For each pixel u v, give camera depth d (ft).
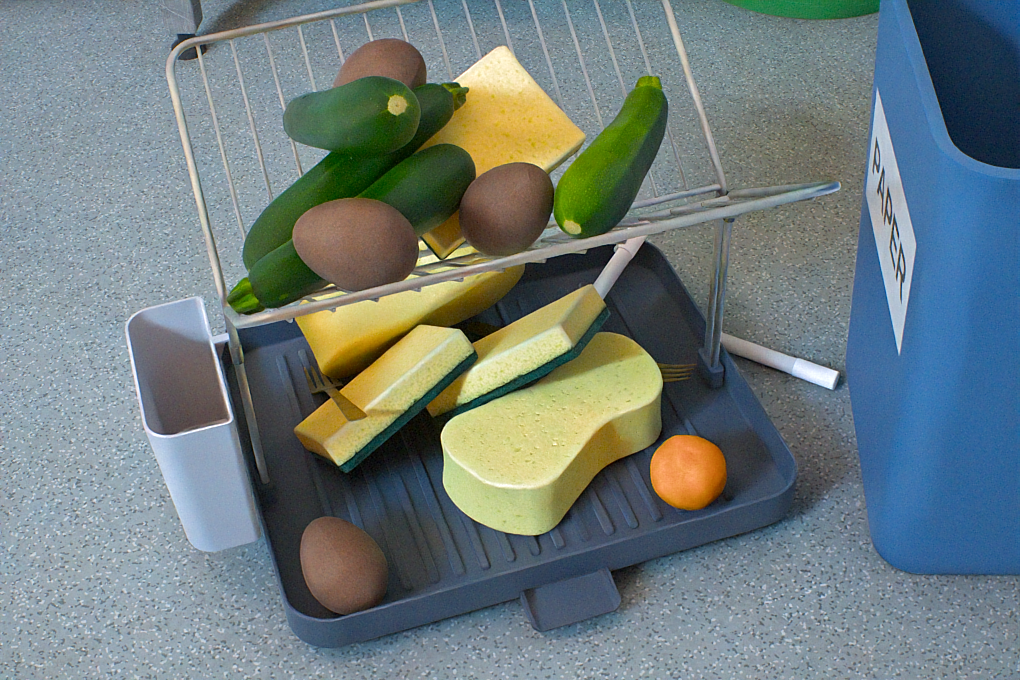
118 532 3.677
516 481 3.429
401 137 2.834
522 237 3.114
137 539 3.659
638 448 3.707
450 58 5.314
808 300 4.270
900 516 3.373
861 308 3.715
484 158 3.310
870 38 5.369
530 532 3.518
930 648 3.345
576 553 3.378
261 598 3.514
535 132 3.343
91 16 5.656
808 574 3.522
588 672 3.333
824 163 4.777
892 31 3.142
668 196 3.481
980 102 3.554
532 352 3.504
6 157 4.943
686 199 4.645
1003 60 3.468
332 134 2.930
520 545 3.531
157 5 5.697
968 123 3.598
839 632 3.391
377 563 3.304
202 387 3.588
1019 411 3.034
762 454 3.728
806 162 4.783
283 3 5.665
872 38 5.369
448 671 3.345
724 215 2.797
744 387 3.786
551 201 3.107
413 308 3.780
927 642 3.358
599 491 3.651
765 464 3.703
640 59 5.278
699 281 4.345
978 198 2.628
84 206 4.712
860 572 3.521
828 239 4.479
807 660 3.335
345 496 3.647
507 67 3.362
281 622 3.459
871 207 3.508
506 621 3.447
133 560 3.608
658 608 3.462
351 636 3.310
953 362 2.944
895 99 3.137
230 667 3.365
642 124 3.288
